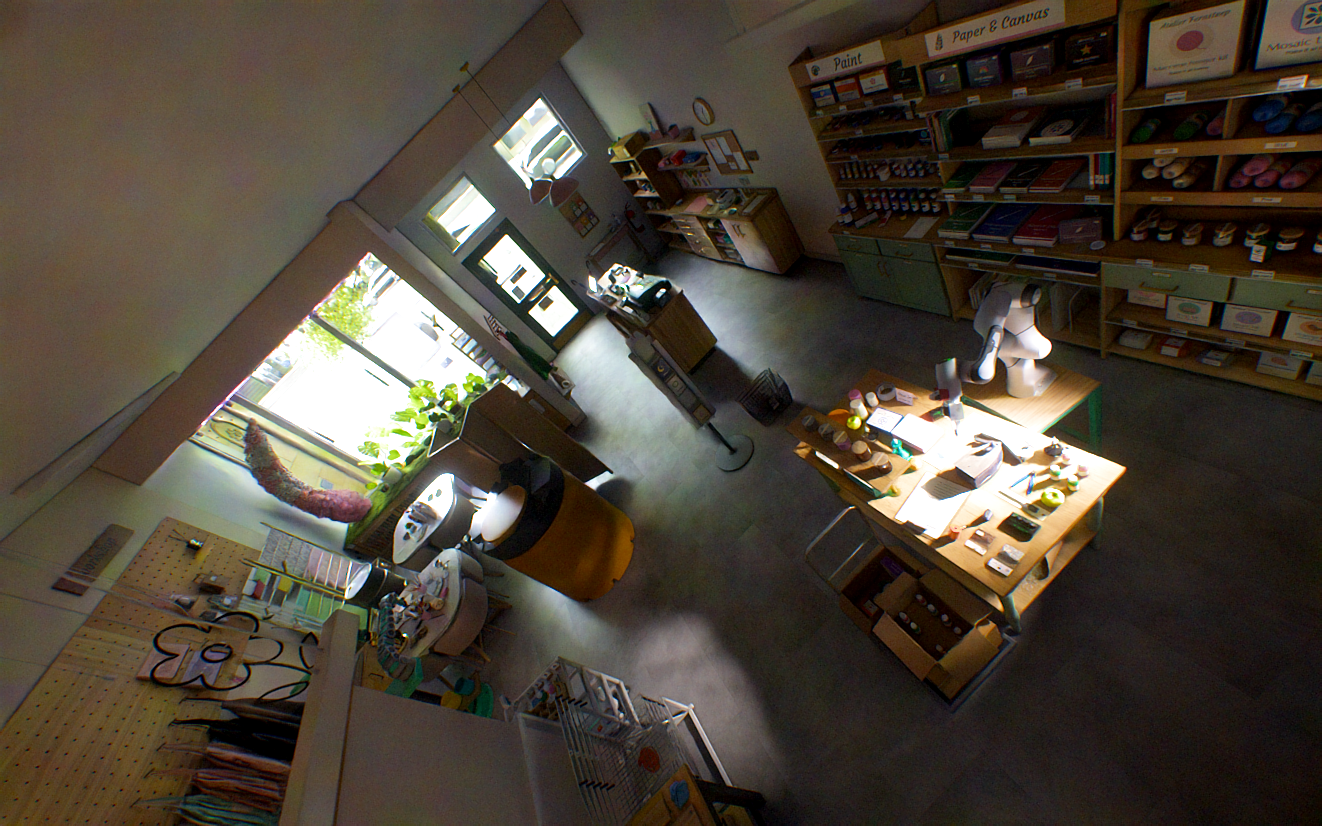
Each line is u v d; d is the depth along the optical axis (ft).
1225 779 5.865
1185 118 6.621
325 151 7.251
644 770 8.215
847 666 9.057
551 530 12.201
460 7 6.904
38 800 10.075
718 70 13.651
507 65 17.217
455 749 7.033
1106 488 6.213
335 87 5.149
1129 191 7.246
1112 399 9.030
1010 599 6.787
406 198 17.521
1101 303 8.644
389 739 6.359
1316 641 6.060
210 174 4.232
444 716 7.346
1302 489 6.899
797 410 13.632
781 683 9.583
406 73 7.503
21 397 4.897
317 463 26.901
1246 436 7.595
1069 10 6.129
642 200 24.112
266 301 16.959
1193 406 8.228
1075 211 8.515
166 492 18.170
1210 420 7.980
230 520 19.415
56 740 10.928
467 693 7.702
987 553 6.569
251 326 17.063
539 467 12.939
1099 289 9.686
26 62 1.821
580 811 7.976
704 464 14.610
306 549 20.735
